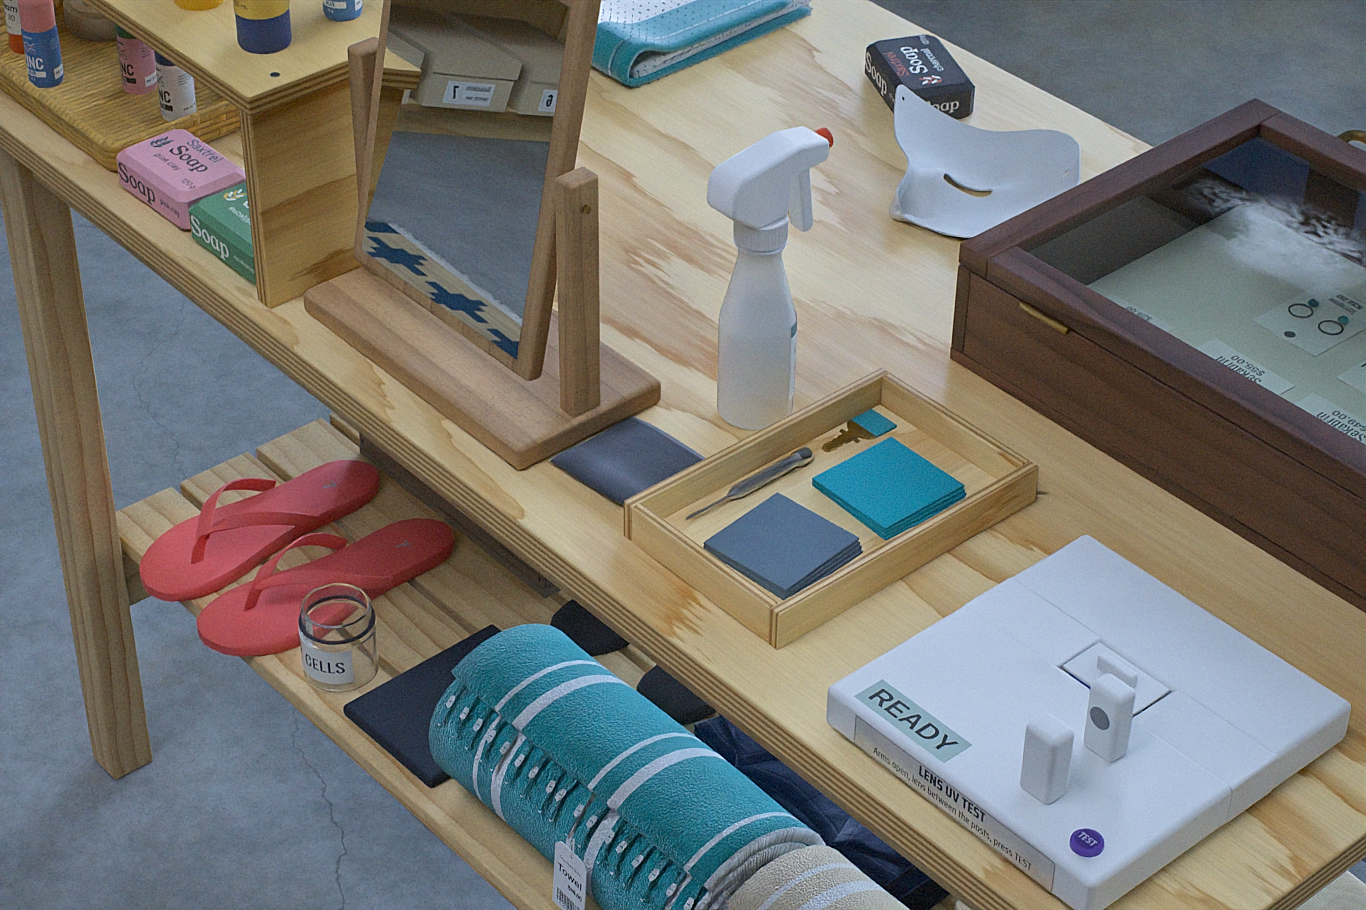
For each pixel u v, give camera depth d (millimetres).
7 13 2082
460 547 2392
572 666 2065
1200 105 3571
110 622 2418
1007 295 1725
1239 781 1430
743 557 1603
